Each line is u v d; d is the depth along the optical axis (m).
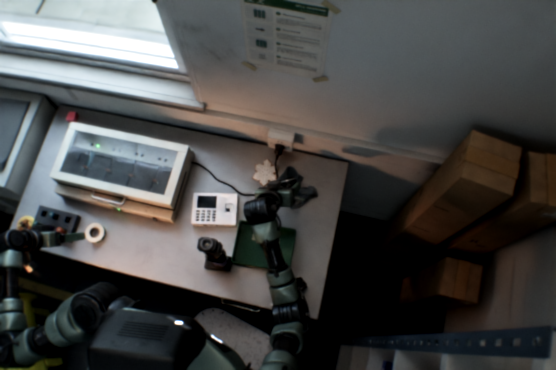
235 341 1.966
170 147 1.564
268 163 1.661
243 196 1.631
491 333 0.589
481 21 0.870
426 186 1.541
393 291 2.282
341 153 1.641
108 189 1.517
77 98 1.638
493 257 1.725
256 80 1.299
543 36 0.857
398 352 1.062
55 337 1.002
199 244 1.230
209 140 1.702
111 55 1.496
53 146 1.703
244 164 1.670
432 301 1.820
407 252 1.945
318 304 1.509
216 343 0.972
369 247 2.356
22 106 1.675
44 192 1.643
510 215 1.236
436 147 1.426
